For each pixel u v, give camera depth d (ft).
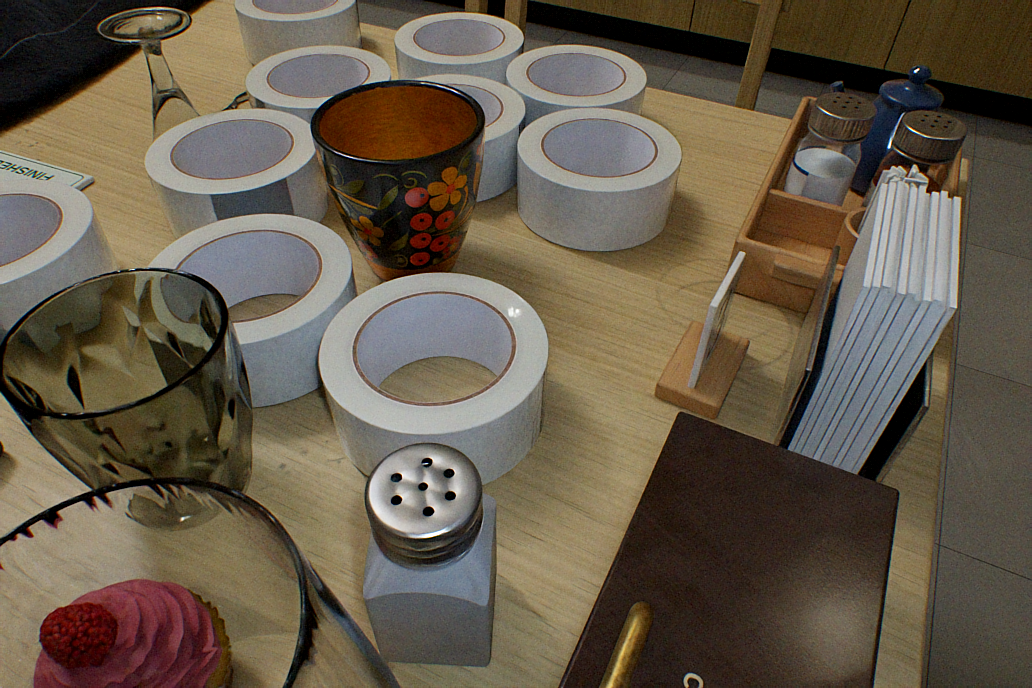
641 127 1.703
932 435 1.263
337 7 2.211
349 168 1.251
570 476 1.190
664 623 0.810
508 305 1.247
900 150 1.494
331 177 1.305
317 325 1.231
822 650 0.791
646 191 1.532
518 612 1.024
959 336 4.888
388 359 1.315
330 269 1.309
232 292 1.452
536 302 1.497
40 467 1.187
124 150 1.903
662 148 1.635
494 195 1.763
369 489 0.793
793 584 0.846
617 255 1.614
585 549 1.096
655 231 1.644
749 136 2.006
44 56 2.154
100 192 1.761
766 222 1.639
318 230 1.393
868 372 1.014
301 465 1.198
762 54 3.290
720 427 1.012
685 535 0.890
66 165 1.846
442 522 0.765
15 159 1.832
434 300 1.276
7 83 2.044
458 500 0.784
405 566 0.797
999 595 3.566
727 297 1.219
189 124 1.680
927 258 0.972
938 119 1.483
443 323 1.316
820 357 1.154
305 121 1.698
